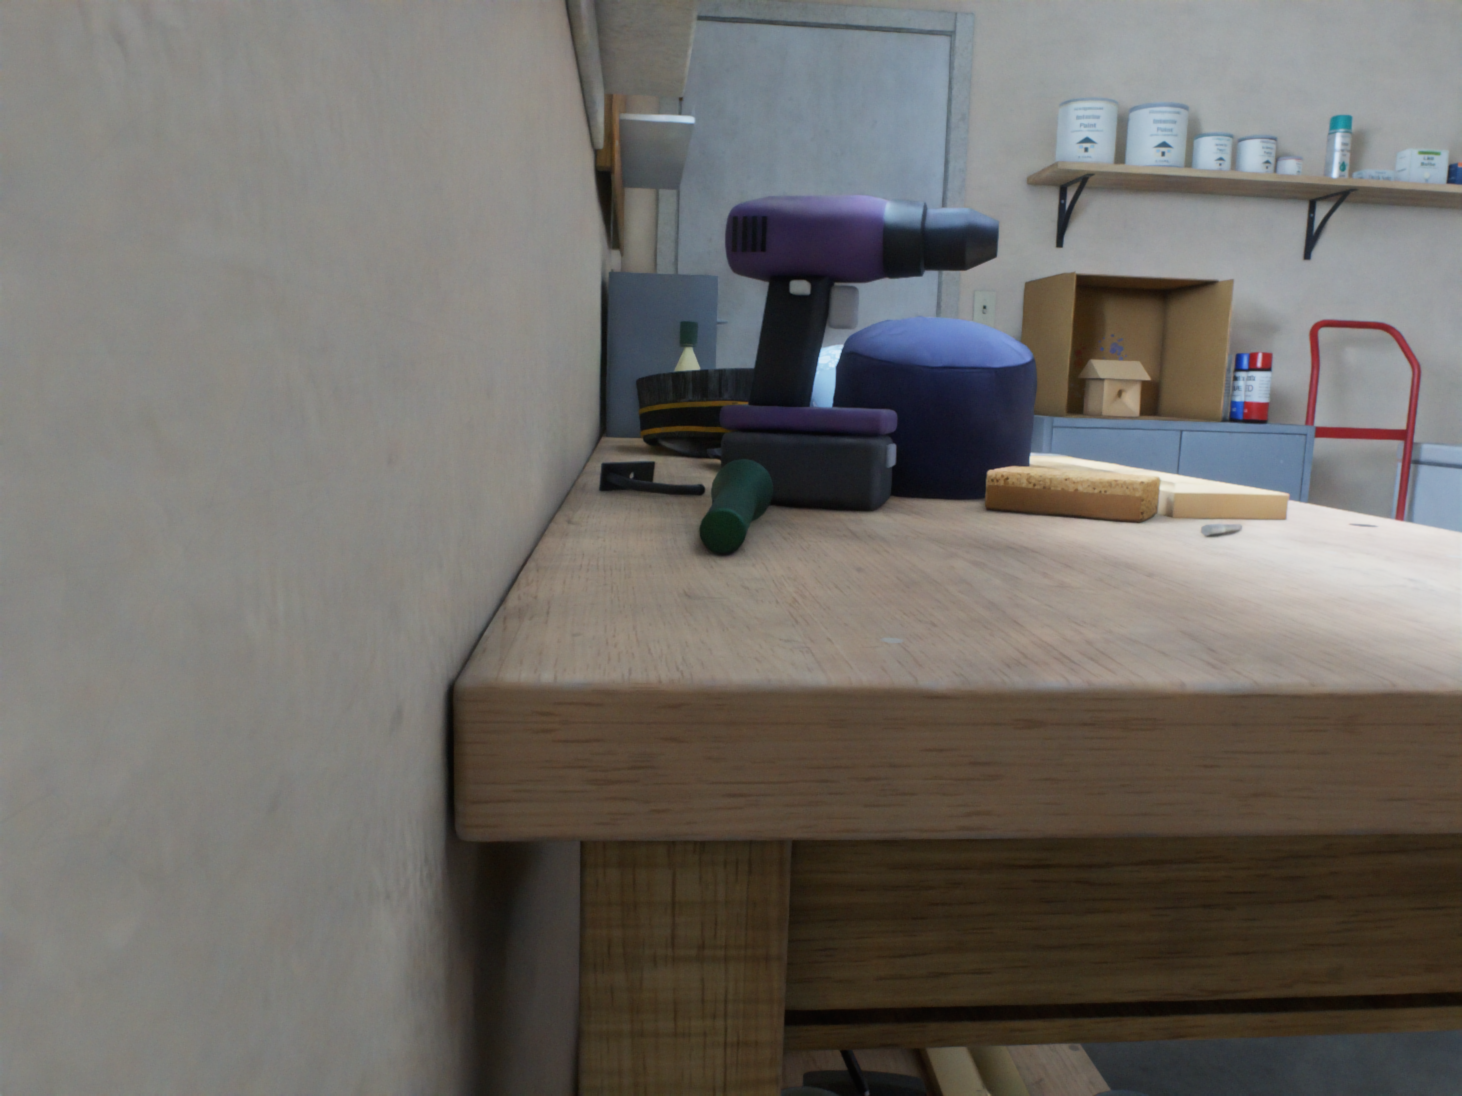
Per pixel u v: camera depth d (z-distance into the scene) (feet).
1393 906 1.352
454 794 1.046
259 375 0.503
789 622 1.304
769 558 1.780
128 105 0.366
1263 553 2.016
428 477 0.924
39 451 0.316
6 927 0.302
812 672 1.080
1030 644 1.228
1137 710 1.079
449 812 1.062
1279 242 11.504
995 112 11.061
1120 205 11.307
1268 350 11.671
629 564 1.680
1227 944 1.340
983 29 10.927
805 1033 1.480
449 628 1.045
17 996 0.308
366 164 0.692
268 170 0.508
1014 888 1.305
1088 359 11.340
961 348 2.770
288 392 0.546
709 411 4.103
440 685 1.001
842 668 1.099
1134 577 1.704
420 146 0.861
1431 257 11.666
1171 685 1.083
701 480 3.156
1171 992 1.344
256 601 0.504
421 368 0.885
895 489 2.846
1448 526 10.816
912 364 2.741
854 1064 3.482
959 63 10.921
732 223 2.523
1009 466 2.848
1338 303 11.657
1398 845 1.339
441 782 1.014
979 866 1.296
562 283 2.526
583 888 1.182
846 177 11.037
